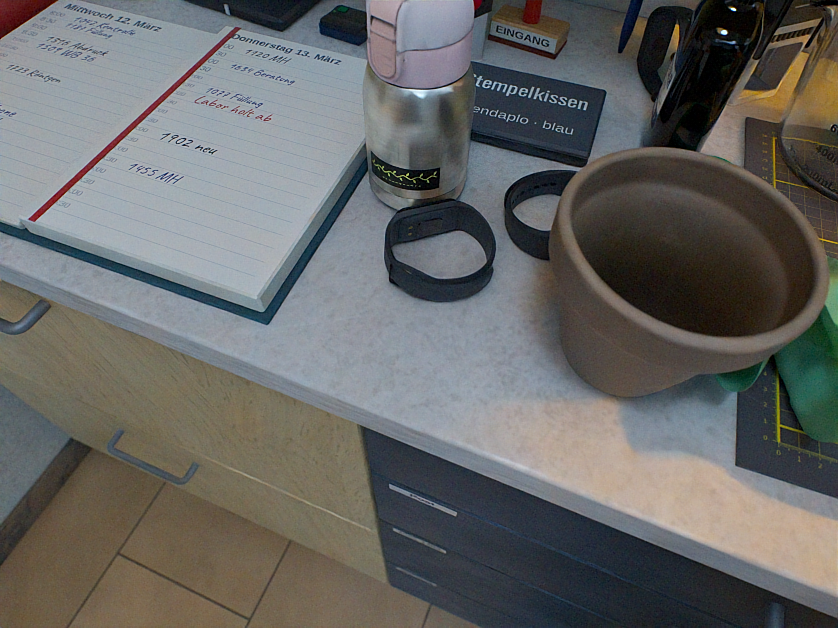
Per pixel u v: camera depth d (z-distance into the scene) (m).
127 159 0.374
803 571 0.255
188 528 1.112
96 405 0.727
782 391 0.304
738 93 0.443
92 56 0.457
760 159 0.412
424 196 0.358
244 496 0.840
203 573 1.067
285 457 0.545
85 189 0.357
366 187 0.390
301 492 0.648
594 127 0.408
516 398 0.301
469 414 0.295
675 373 0.249
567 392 0.304
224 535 1.106
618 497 0.272
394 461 0.420
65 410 0.867
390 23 0.270
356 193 0.387
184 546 1.093
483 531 0.475
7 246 0.353
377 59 0.292
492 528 0.458
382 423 0.303
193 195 0.356
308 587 1.057
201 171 0.368
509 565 0.533
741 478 0.279
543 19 0.484
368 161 0.364
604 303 0.219
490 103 0.422
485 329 0.326
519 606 0.672
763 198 0.257
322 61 0.443
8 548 1.069
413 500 0.485
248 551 1.090
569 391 0.304
